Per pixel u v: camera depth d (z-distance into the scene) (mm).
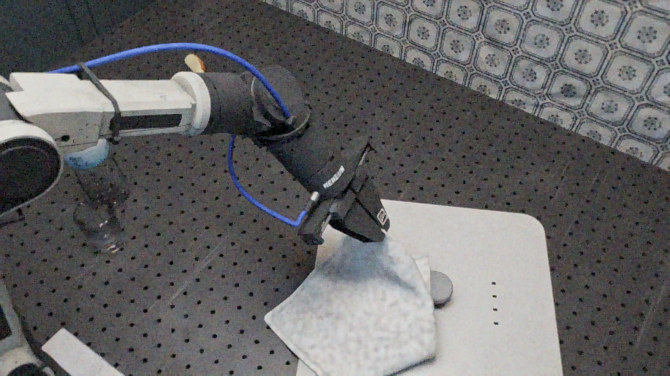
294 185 915
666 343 754
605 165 948
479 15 952
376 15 1078
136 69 1088
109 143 968
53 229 857
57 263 821
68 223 864
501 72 1002
